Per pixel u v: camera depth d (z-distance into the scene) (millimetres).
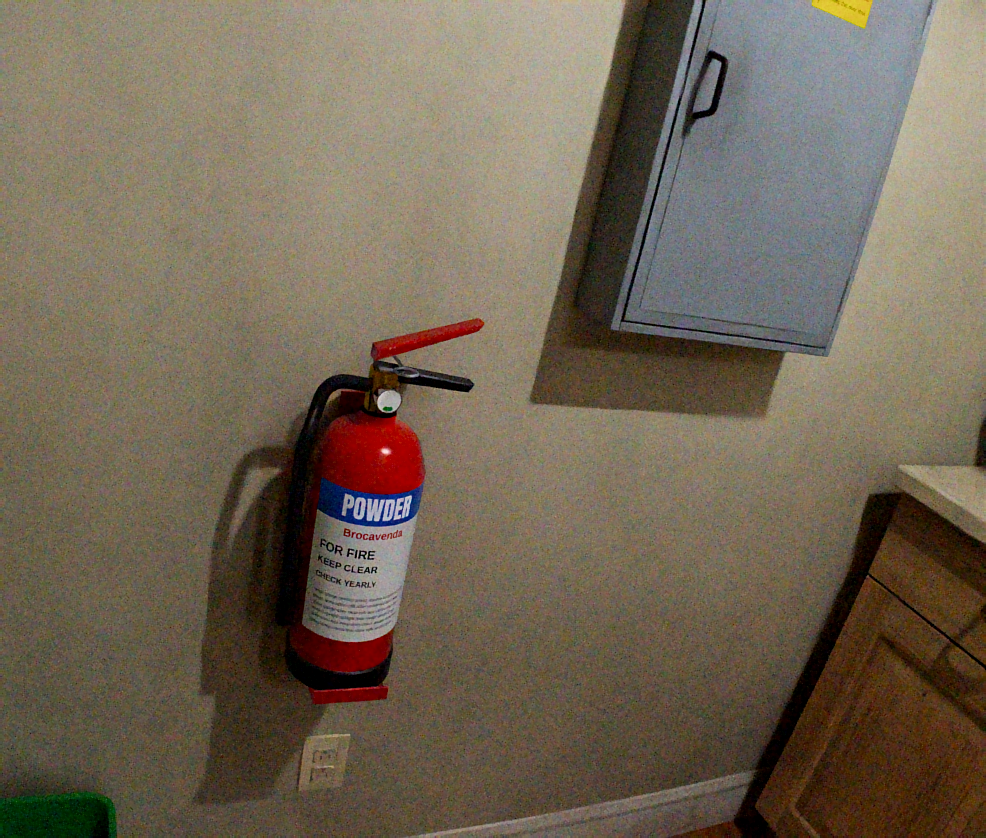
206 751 1082
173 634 988
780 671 1521
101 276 791
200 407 888
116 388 843
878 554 1370
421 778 1263
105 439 859
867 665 1377
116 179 760
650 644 1333
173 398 872
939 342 1317
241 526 966
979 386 1412
